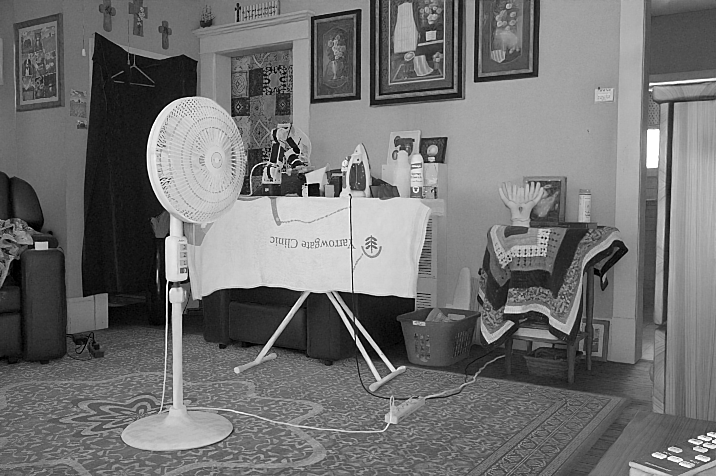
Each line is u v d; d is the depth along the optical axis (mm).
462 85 4289
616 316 3874
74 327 4615
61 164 4563
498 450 2468
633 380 3473
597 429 2702
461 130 4344
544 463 2348
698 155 960
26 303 3617
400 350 4147
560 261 3279
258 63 5479
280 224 3379
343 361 3828
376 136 4676
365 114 4714
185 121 2371
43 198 4684
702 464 704
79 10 4587
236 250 3500
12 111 4794
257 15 5116
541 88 4062
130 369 3623
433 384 3355
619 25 3816
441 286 4398
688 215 970
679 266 980
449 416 2856
